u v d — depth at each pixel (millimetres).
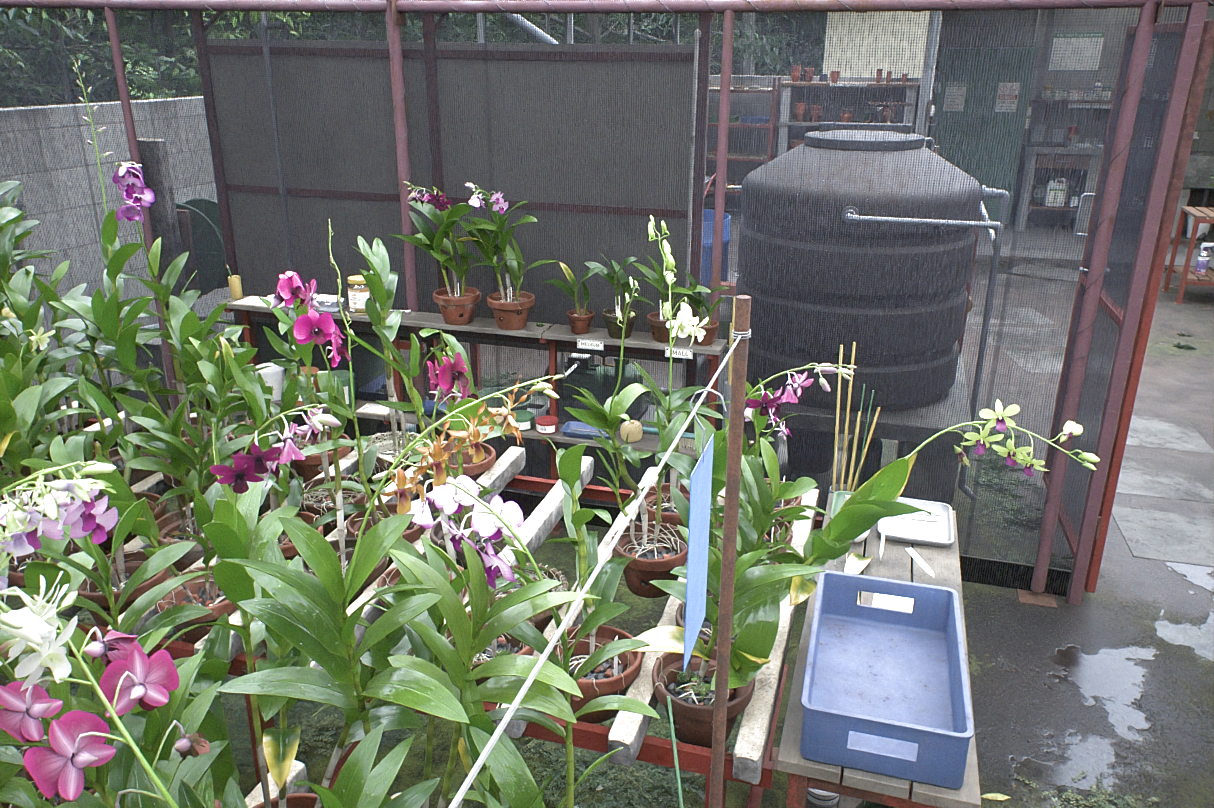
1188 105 2855
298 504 2219
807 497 2382
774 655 1766
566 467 1661
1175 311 7170
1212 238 9844
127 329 2270
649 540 2180
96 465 724
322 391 1933
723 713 1173
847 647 1780
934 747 1437
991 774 2623
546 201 3540
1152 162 2943
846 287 3465
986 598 3448
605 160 3425
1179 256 9018
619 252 3615
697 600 919
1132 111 2871
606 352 3671
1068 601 3419
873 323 3495
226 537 1255
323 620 1030
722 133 3229
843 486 2456
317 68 3625
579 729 1659
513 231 3711
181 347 2359
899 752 1520
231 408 2189
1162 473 4462
